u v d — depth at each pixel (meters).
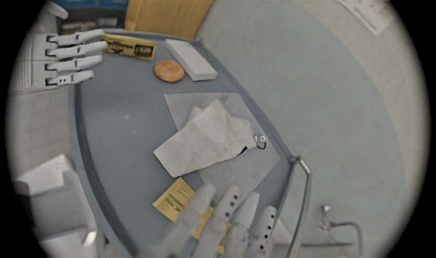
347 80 0.256
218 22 0.492
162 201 0.140
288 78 0.398
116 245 0.072
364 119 0.243
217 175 0.223
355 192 0.291
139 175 0.150
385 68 0.145
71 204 0.277
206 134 0.225
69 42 0.069
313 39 0.284
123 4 0.642
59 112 0.551
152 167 0.168
